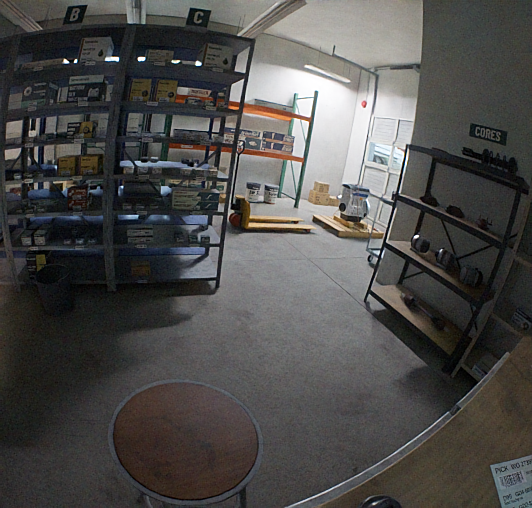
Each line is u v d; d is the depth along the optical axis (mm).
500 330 1598
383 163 6722
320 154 6483
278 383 1513
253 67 4993
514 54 1093
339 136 6459
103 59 1322
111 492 694
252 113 5385
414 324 1999
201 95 4280
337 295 2606
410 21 2641
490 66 1369
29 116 1509
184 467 425
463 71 1655
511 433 268
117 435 449
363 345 1937
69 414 968
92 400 1102
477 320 1831
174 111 2039
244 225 3865
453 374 1610
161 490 362
